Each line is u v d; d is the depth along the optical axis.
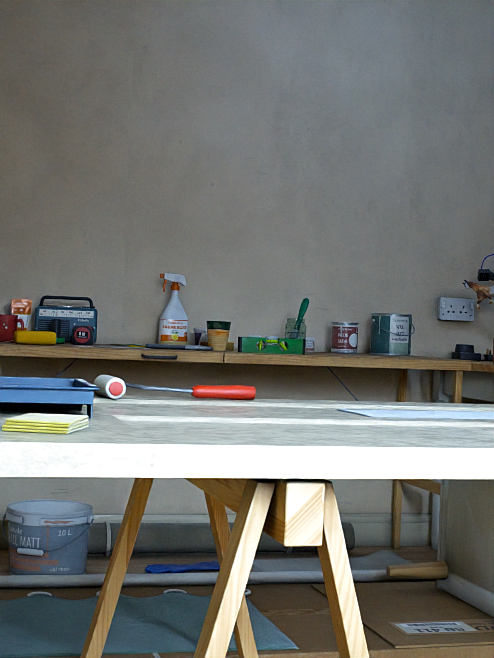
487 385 4.081
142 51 4.232
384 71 4.483
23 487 4.143
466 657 2.172
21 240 4.128
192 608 2.358
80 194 4.181
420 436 1.457
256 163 4.353
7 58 4.105
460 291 4.581
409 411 1.879
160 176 4.257
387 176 4.492
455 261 4.573
